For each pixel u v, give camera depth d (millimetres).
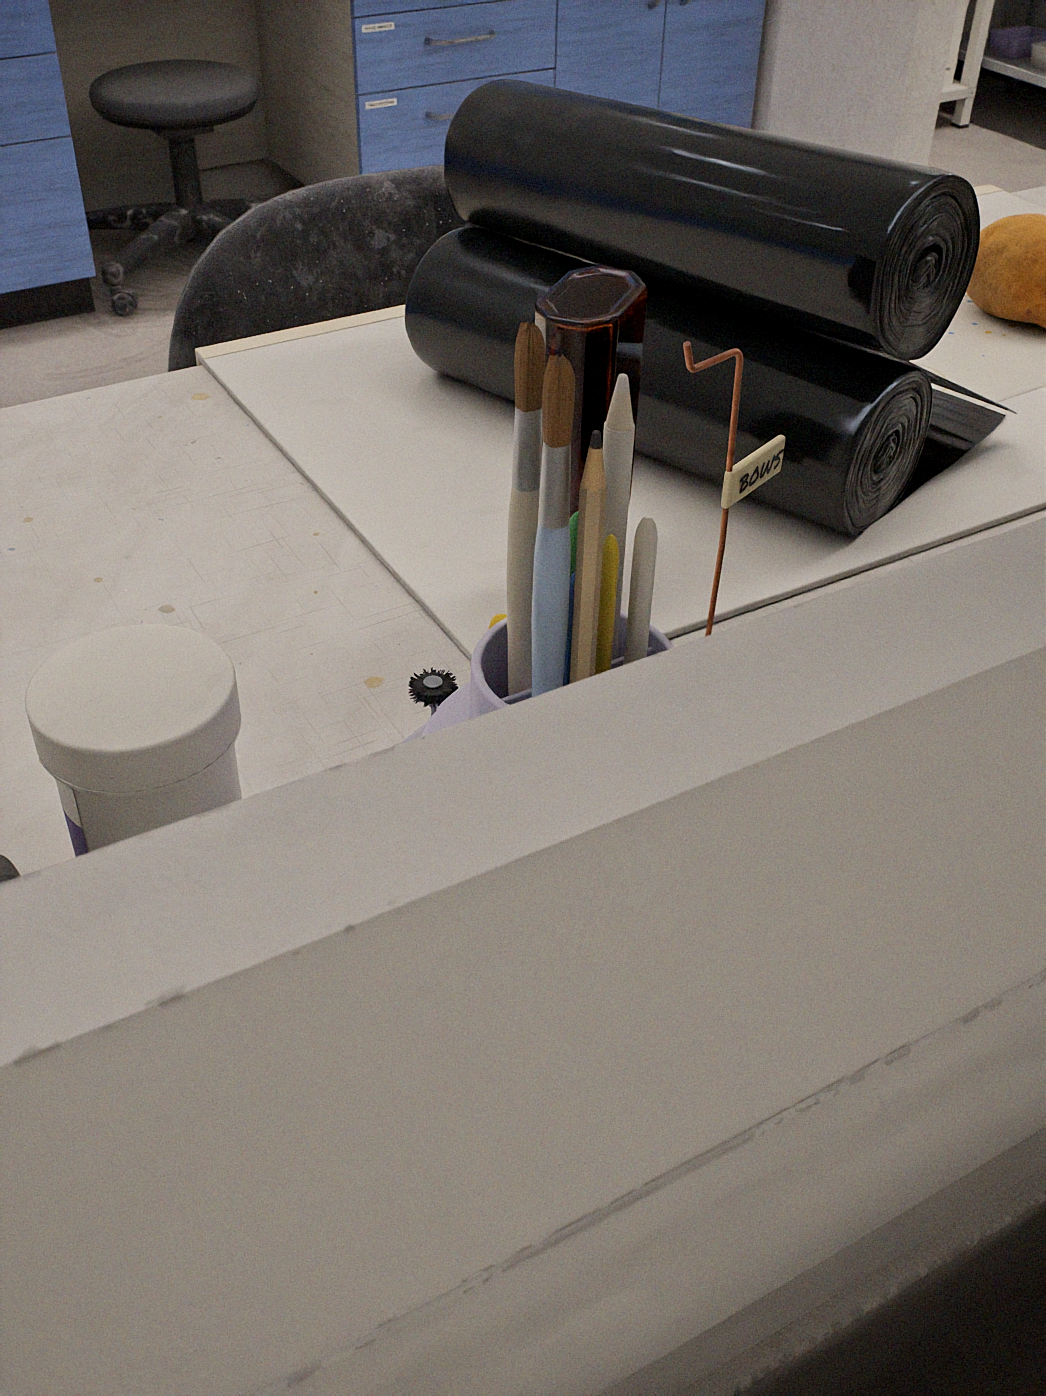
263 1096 216
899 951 303
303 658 643
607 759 234
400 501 744
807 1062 311
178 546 716
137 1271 225
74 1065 190
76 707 455
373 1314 274
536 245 831
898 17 3024
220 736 461
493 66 3075
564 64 3160
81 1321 225
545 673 434
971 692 257
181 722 449
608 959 244
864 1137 366
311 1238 246
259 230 1005
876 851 272
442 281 803
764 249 667
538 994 239
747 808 240
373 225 1046
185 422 824
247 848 216
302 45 3128
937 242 653
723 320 727
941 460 787
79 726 447
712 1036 281
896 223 620
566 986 242
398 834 219
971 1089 387
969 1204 463
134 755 441
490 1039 239
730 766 233
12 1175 196
